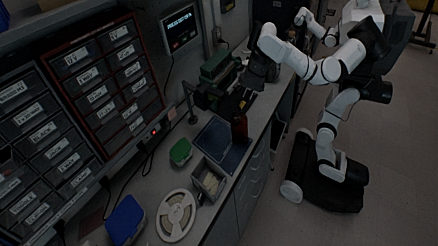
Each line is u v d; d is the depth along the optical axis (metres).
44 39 0.546
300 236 1.348
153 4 0.894
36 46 0.511
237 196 0.994
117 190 0.832
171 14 0.881
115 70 0.645
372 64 0.875
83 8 0.485
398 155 1.695
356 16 0.820
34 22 0.405
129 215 0.680
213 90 0.809
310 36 2.026
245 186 1.076
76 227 0.722
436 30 3.305
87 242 0.557
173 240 0.666
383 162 1.670
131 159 0.949
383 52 0.683
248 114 1.103
